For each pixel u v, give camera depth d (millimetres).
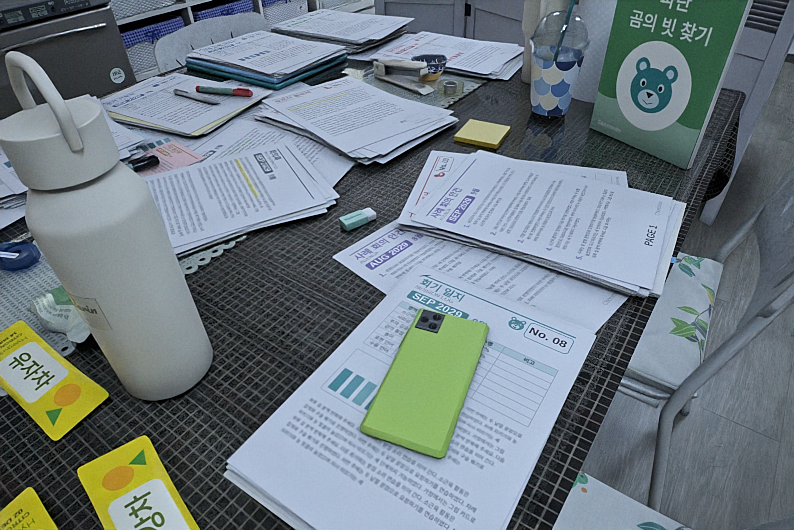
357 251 634
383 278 593
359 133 856
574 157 821
